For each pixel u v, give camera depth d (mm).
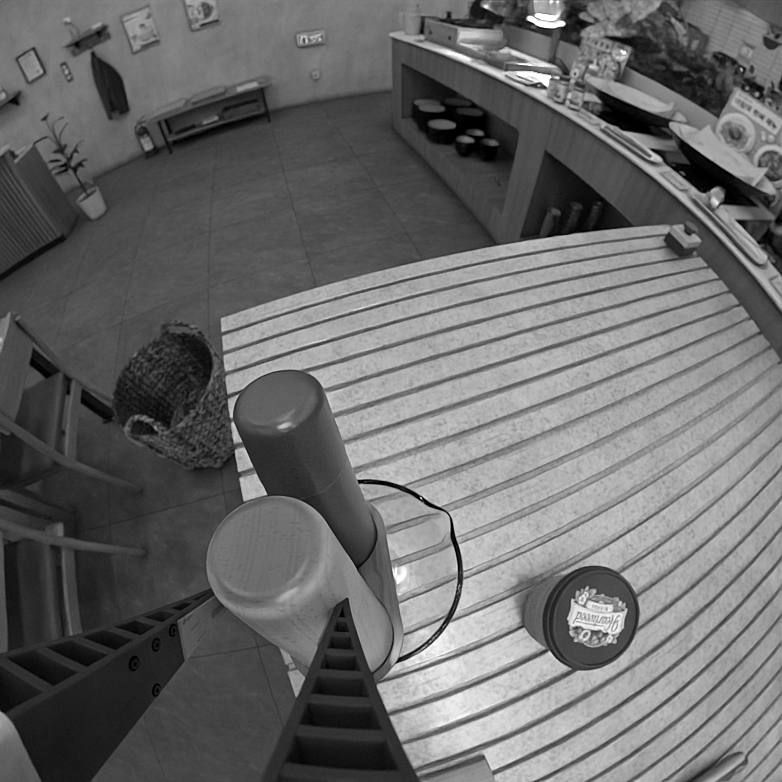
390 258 1874
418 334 589
